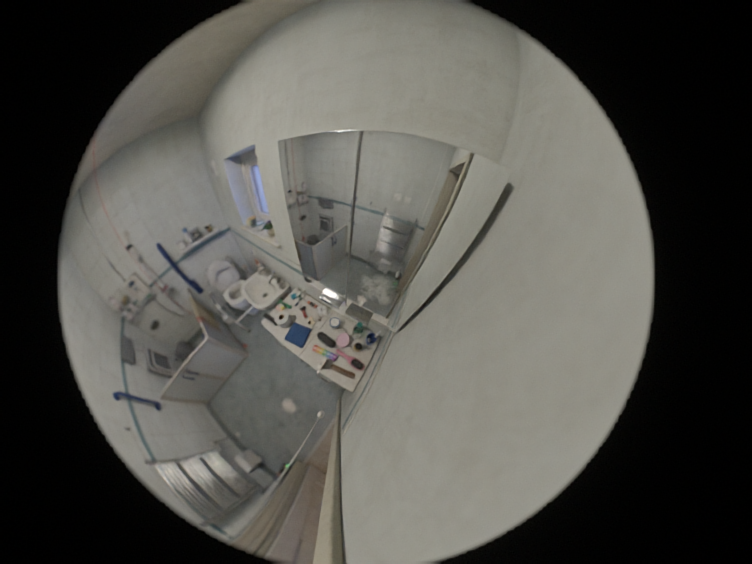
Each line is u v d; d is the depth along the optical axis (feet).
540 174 0.173
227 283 4.650
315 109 0.761
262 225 3.014
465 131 0.486
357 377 2.432
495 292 0.392
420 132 0.647
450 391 0.357
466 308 0.560
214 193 3.176
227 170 2.055
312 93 0.630
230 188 2.423
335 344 2.803
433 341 0.735
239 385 3.417
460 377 0.358
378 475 0.246
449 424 0.248
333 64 0.361
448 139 0.589
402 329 1.695
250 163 2.184
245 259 5.797
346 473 0.384
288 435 2.637
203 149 1.867
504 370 0.206
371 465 0.337
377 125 0.733
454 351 0.487
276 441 2.367
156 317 2.074
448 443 0.190
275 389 3.709
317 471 1.777
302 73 0.448
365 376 2.164
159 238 1.867
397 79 0.388
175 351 2.677
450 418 0.265
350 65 0.358
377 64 0.315
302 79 0.508
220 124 1.104
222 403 2.681
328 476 0.393
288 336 2.804
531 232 0.253
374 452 0.422
